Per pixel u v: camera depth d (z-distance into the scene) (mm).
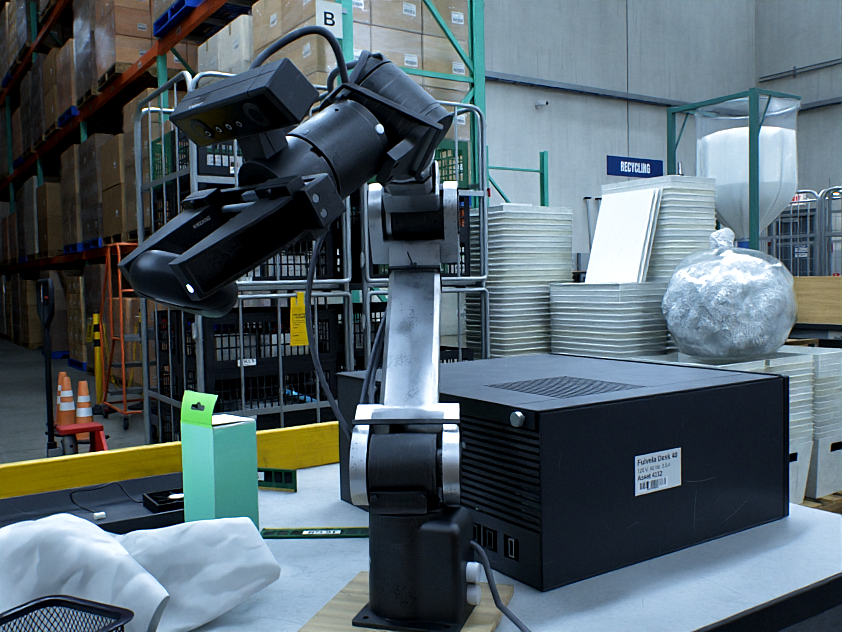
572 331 3933
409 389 725
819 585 762
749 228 4801
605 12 11435
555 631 668
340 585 778
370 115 556
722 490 893
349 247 3368
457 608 656
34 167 16259
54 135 12645
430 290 810
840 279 4337
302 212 473
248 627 688
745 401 912
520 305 4034
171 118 545
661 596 736
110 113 11408
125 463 1116
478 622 668
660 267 3947
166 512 934
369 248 3509
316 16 4685
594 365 1098
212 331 3119
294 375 3783
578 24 11154
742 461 912
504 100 10470
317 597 750
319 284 3306
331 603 713
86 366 10993
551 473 751
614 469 797
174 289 468
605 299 3752
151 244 515
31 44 14060
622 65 11653
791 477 3659
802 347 4137
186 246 527
